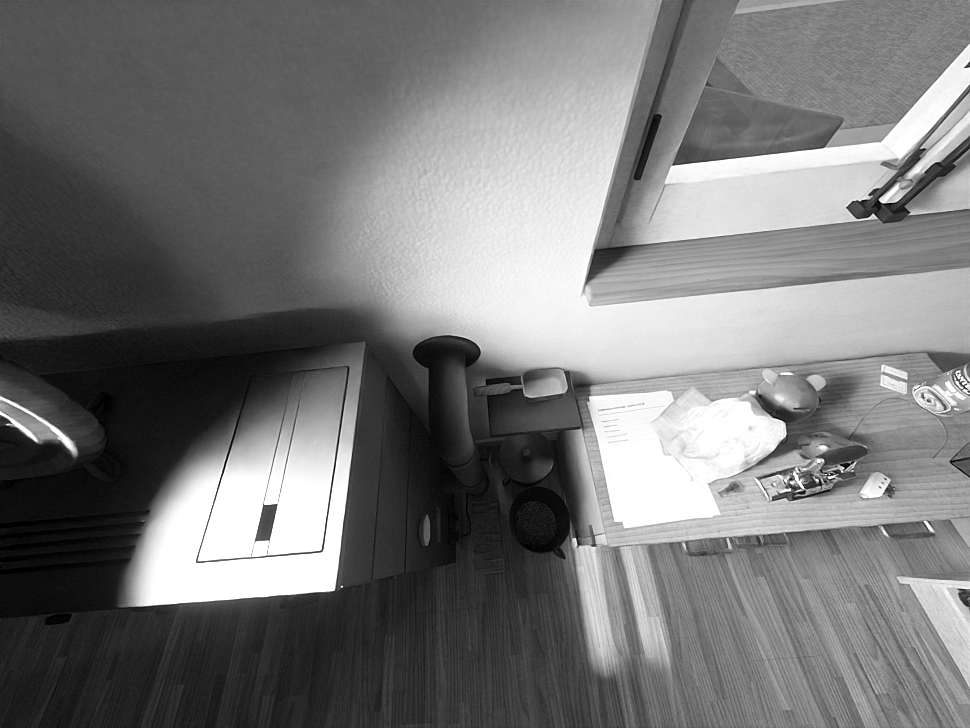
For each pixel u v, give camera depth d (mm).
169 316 578
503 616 1111
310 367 512
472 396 964
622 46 307
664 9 347
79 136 337
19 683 1119
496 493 1298
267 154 365
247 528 406
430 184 408
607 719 977
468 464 750
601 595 1120
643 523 737
